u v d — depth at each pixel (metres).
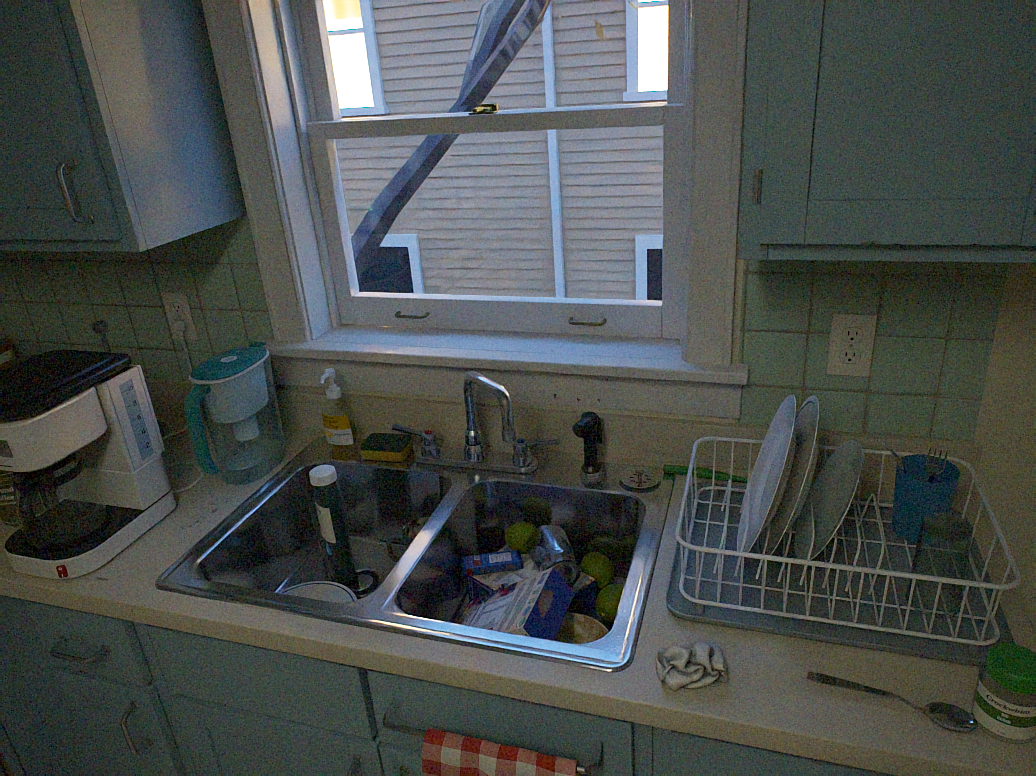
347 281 1.673
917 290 1.224
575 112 1.375
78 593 1.226
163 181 1.341
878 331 1.269
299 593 1.447
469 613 1.285
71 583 1.252
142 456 1.348
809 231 0.935
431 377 1.571
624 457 1.501
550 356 1.459
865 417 1.336
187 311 1.708
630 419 1.463
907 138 0.869
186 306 1.702
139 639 1.294
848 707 0.915
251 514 1.412
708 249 1.291
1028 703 0.883
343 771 1.248
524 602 1.177
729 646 1.020
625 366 1.390
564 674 0.995
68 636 1.323
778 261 1.272
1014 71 0.813
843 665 0.976
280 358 1.674
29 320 1.885
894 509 1.173
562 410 1.517
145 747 1.369
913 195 0.891
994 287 1.188
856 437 1.339
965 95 0.835
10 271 1.836
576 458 1.515
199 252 1.637
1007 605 1.054
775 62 0.872
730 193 1.239
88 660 1.273
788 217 0.936
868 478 1.363
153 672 1.322
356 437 1.667
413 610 1.227
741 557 1.104
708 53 1.169
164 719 1.361
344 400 1.575
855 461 1.085
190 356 1.769
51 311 1.849
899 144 0.874
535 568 1.392
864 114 0.872
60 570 1.240
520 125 1.415
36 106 1.227
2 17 1.178
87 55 1.178
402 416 1.629
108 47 1.214
